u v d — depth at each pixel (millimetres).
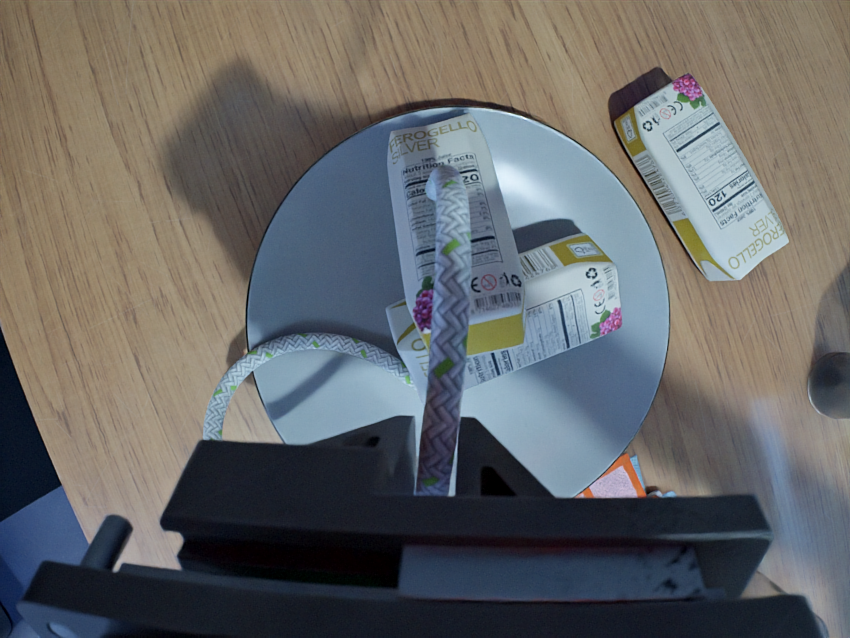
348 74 302
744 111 317
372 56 302
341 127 303
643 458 319
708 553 77
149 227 297
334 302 296
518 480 118
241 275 301
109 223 296
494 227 224
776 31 318
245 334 277
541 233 302
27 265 293
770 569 327
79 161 293
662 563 74
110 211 296
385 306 299
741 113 317
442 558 77
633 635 63
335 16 300
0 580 1163
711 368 320
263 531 79
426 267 219
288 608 68
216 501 82
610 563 75
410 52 304
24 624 1169
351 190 288
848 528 331
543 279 254
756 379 322
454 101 306
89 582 70
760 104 318
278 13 298
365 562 85
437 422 125
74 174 293
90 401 298
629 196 286
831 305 325
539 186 297
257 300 278
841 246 324
